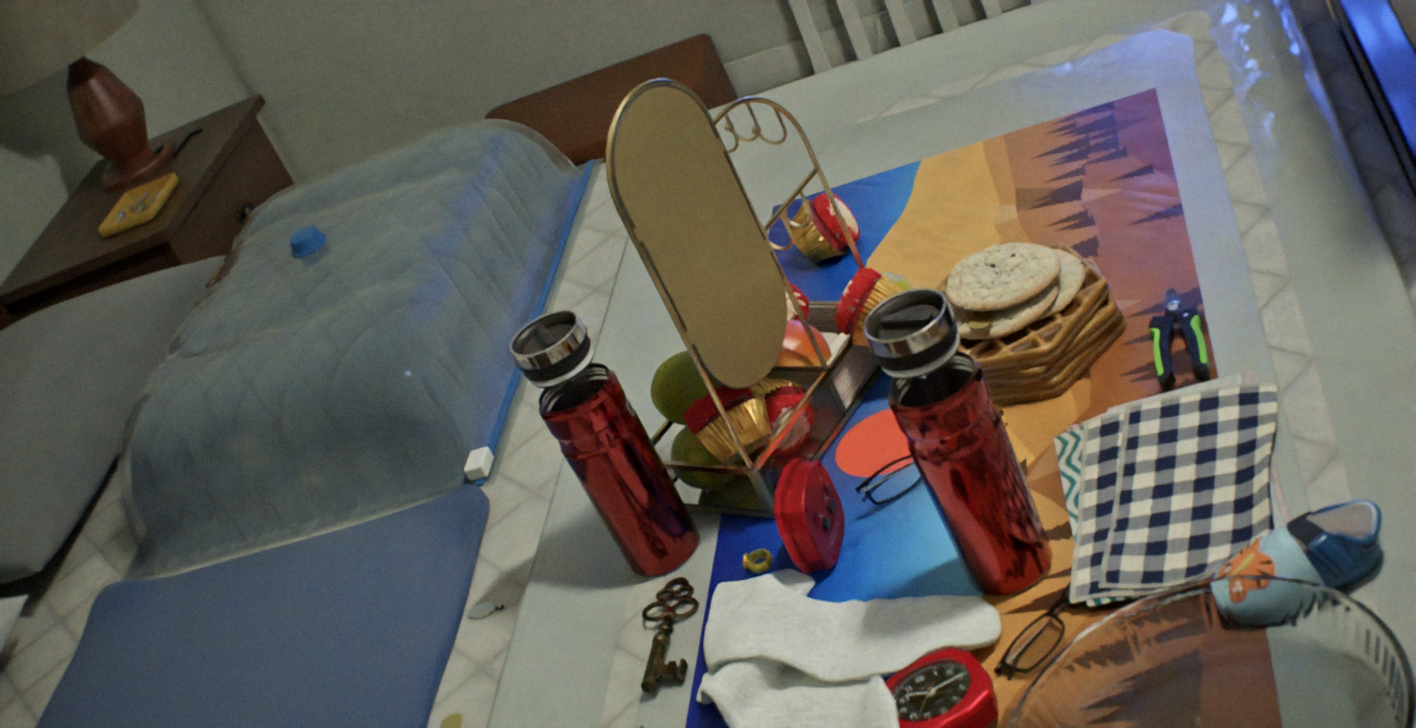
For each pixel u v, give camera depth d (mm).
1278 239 1616
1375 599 1211
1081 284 1588
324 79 3875
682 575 1578
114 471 2255
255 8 3794
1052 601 1350
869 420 1649
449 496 1823
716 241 1511
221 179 2964
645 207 1444
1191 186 1752
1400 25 2008
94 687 1822
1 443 2143
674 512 1572
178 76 3652
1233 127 1810
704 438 1565
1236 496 1346
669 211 1466
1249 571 1234
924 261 1840
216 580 1903
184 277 2465
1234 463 1377
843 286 1866
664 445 1764
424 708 1561
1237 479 1361
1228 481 1364
